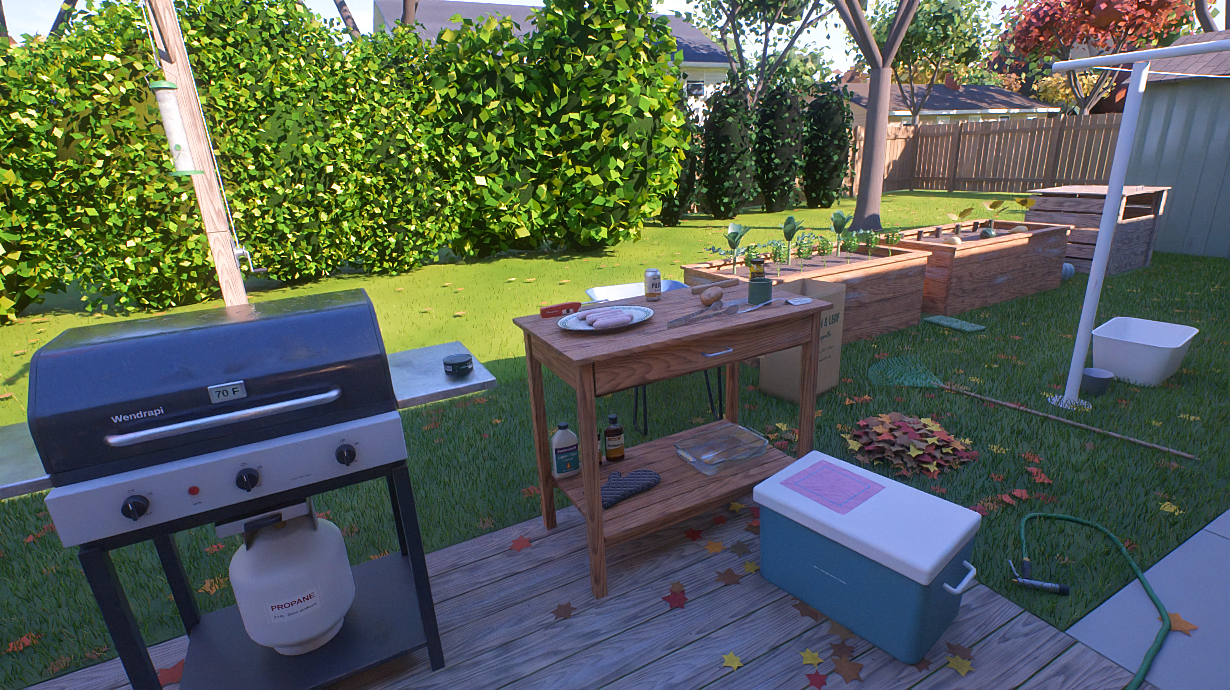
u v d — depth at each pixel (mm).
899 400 3418
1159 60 6971
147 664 1392
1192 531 2195
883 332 4593
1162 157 6803
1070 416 3101
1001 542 2195
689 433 2650
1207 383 3434
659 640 1841
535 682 1716
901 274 4513
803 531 1873
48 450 1199
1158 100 6736
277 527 1661
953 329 4600
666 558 2209
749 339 2035
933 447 2716
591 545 1958
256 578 1569
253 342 1396
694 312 2047
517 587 2100
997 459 2688
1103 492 2448
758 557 2189
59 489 1210
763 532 2016
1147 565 2038
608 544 1989
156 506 1273
